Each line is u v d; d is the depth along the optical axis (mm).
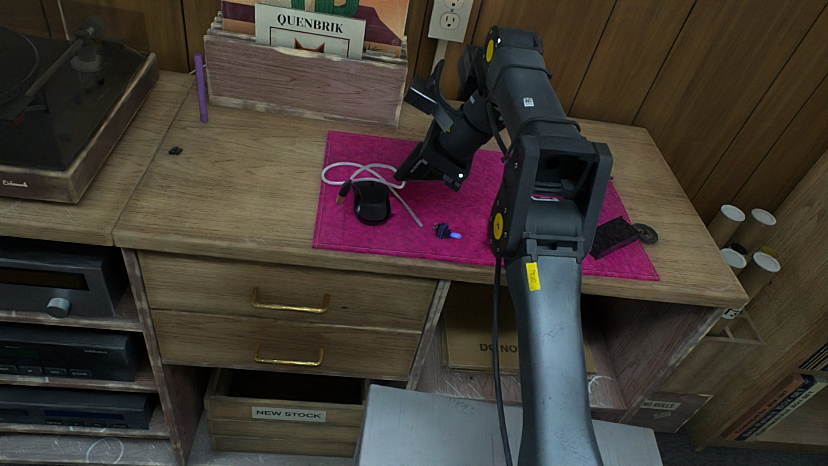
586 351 1208
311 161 942
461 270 820
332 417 1230
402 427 621
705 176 1352
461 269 819
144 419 1144
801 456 1688
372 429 613
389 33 977
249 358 986
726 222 1336
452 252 833
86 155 765
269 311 897
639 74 1160
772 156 1316
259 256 789
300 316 908
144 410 1139
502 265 832
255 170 899
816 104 1222
